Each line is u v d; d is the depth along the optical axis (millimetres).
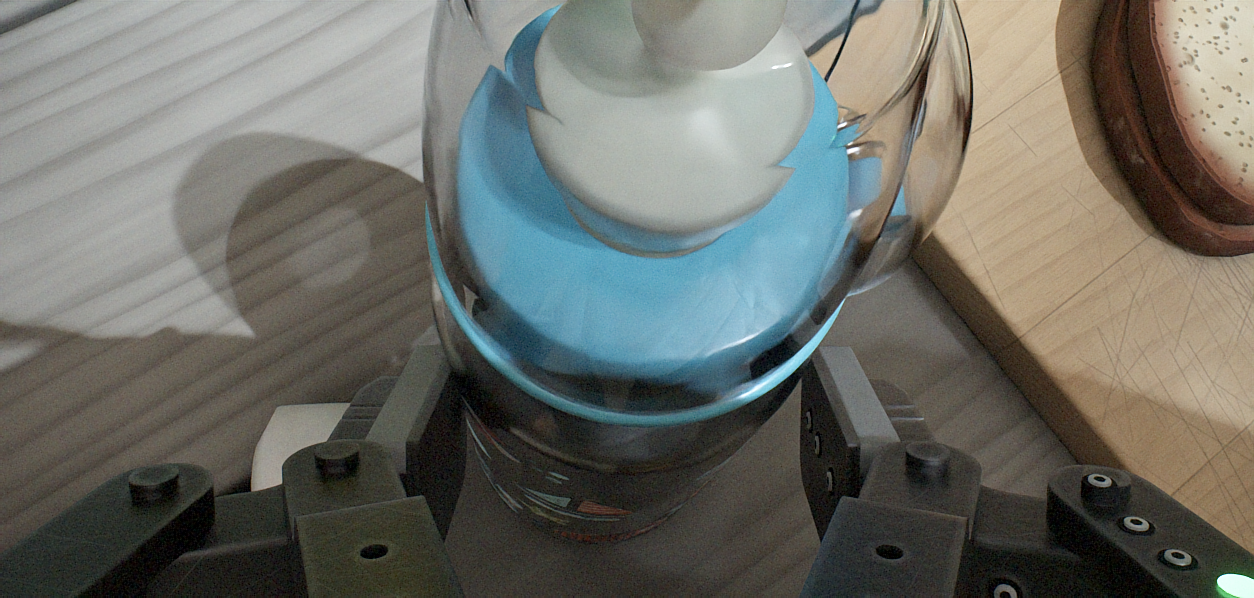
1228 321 269
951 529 105
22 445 252
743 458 265
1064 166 284
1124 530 115
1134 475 127
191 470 126
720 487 261
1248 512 250
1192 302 270
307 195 284
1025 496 132
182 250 275
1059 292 269
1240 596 103
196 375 262
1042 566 121
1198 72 268
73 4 302
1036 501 131
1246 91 267
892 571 98
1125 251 275
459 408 168
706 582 252
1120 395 259
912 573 98
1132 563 110
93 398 258
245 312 270
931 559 100
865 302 284
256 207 281
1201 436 256
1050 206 278
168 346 265
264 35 303
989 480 267
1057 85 294
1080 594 120
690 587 252
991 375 279
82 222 276
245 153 287
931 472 127
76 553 109
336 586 95
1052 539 123
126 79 294
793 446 267
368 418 153
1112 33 288
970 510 119
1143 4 278
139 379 261
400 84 300
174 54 298
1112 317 267
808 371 168
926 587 95
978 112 288
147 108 290
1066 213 278
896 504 120
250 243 277
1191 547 112
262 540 121
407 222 283
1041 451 272
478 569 249
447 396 157
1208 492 251
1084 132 288
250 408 260
